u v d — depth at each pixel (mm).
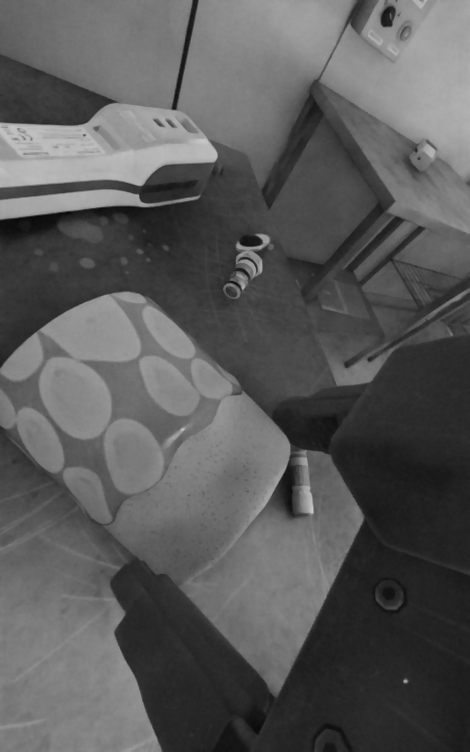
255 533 180
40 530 138
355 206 1332
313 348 287
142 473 98
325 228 1408
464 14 821
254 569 171
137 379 104
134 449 99
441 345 50
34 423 101
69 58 723
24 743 109
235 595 160
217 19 722
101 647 129
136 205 256
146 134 232
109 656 129
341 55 839
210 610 152
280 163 1077
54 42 695
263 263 317
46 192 196
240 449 110
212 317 248
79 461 100
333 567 192
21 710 112
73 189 209
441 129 1103
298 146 974
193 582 155
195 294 252
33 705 114
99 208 250
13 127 185
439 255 1820
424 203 744
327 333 1289
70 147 202
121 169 225
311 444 145
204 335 235
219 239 303
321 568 188
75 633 127
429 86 963
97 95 328
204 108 876
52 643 123
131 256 241
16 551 131
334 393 125
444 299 1212
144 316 120
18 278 190
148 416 102
